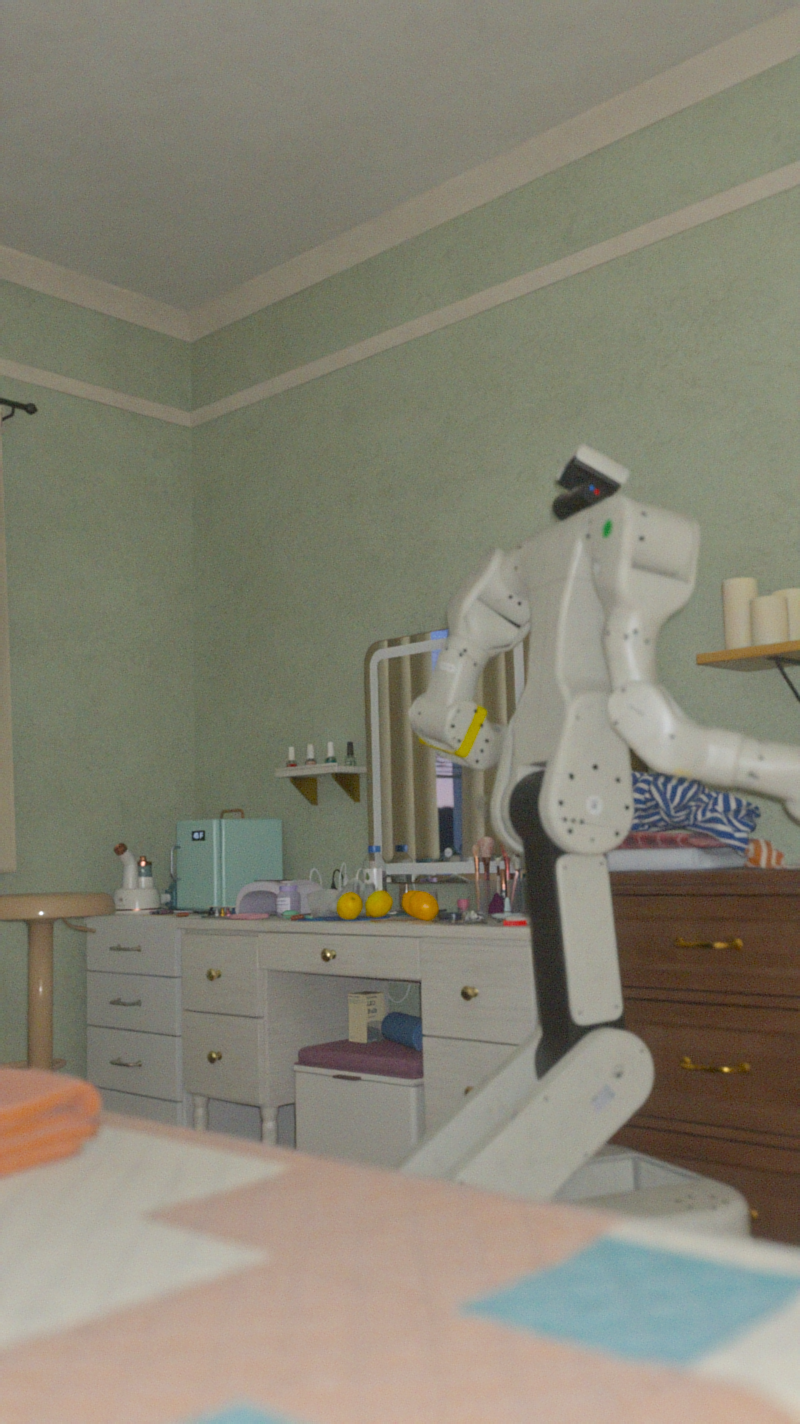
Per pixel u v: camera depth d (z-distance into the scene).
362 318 3.693
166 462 4.136
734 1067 2.184
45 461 3.803
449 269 3.469
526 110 3.097
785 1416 0.711
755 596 2.655
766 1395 0.728
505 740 2.190
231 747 3.976
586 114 3.107
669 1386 0.740
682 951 2.300
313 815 3.700
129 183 3.380
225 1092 3.151
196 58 2.859
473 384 3.382
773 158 2.817
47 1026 3.027
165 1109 3.376
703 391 2.900
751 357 2.822
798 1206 2.120
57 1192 1.237
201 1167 1.315
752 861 2.284
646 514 1.917
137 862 3.721
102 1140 1.453
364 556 3.624
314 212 3.561
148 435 4.093
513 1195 1.159
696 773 1.892
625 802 2.026
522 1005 2.543
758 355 2.811
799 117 2.780
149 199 3.465
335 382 3.755
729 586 2.662
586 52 2.877
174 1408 0.745
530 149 3.235
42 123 3.094
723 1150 2.218
